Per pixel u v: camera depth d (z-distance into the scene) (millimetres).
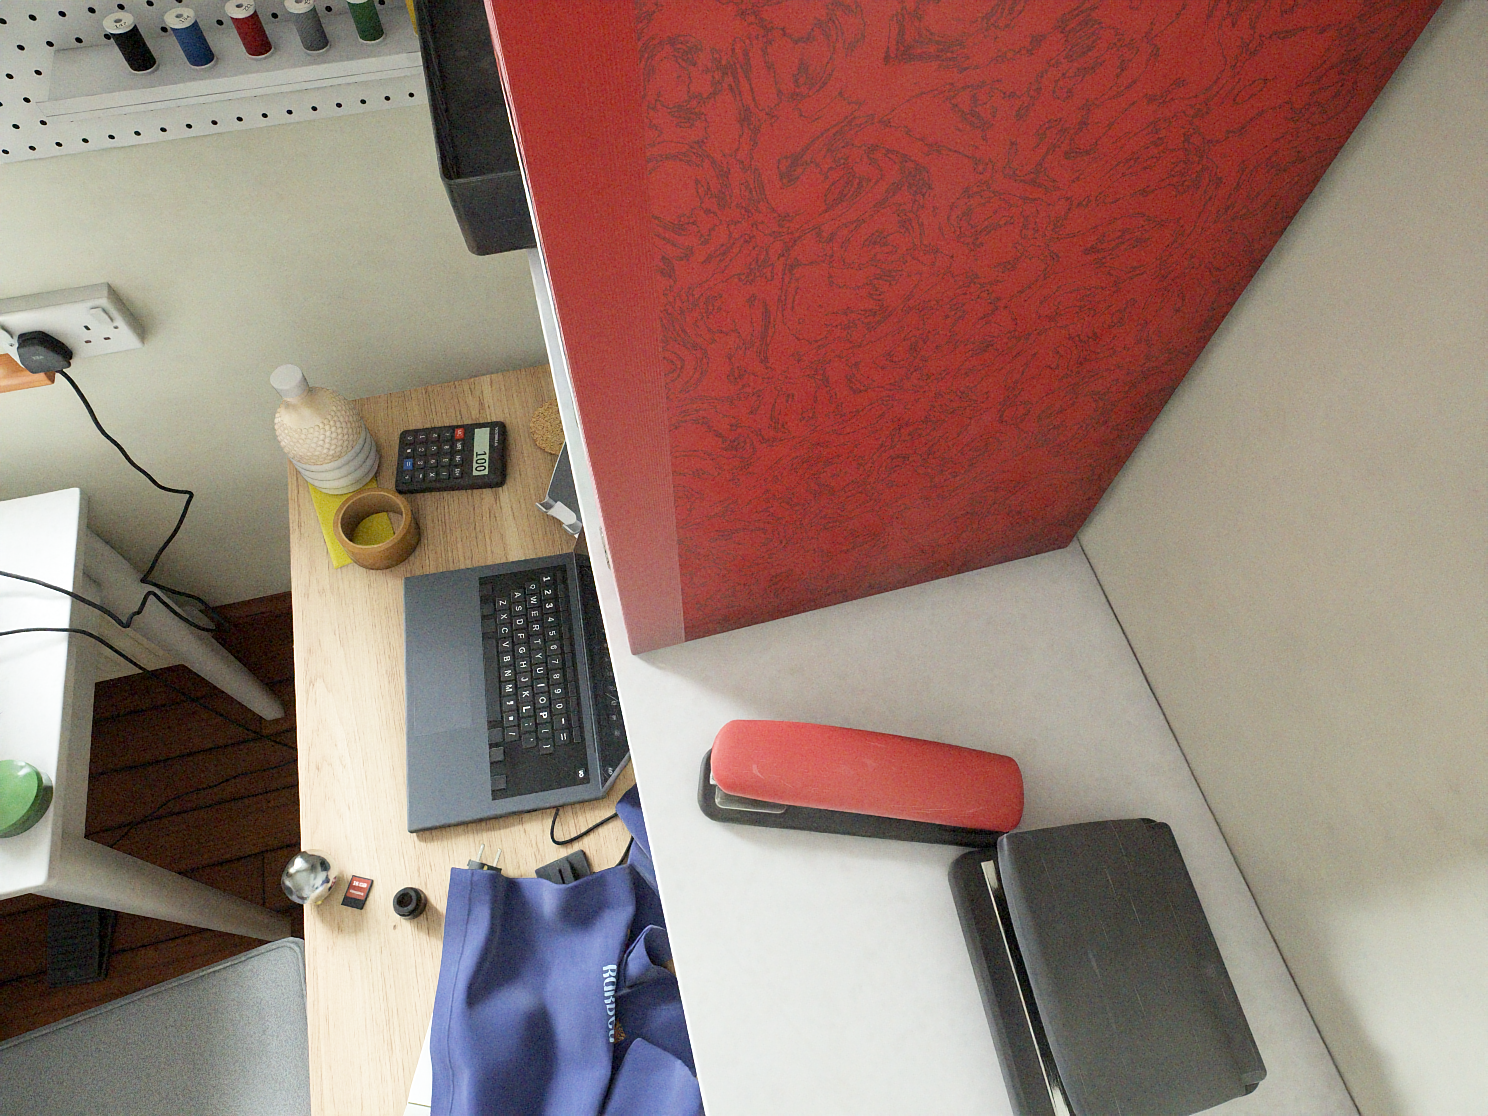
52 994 1623
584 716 1106
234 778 1809
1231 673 421
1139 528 469
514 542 1232
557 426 1315
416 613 1164
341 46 898
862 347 314
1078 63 237
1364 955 376
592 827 1056
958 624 501
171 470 1456
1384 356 307
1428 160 278
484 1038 911
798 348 305
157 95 849
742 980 416
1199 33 239
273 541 1685
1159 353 370
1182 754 471
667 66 207
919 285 294
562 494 1215
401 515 1244
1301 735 385
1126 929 372
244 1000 1212
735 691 480
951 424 373
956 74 229
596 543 519
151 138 980
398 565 1212
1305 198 310
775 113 225
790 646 493
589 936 990
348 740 1100
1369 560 331
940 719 476
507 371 1367
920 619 502
